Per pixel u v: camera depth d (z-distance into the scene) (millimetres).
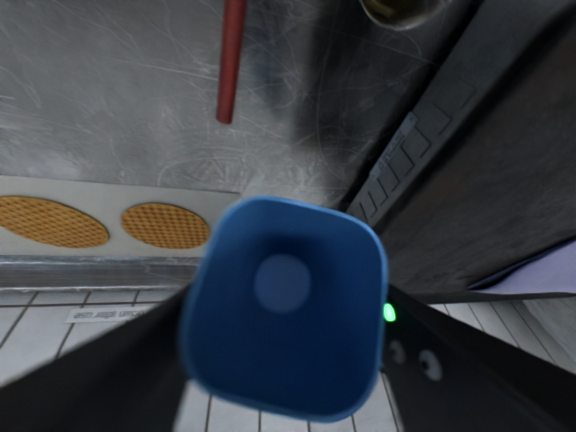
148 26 148
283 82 184
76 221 291
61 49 153
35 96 175
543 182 104
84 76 167
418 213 114
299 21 153
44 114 186
